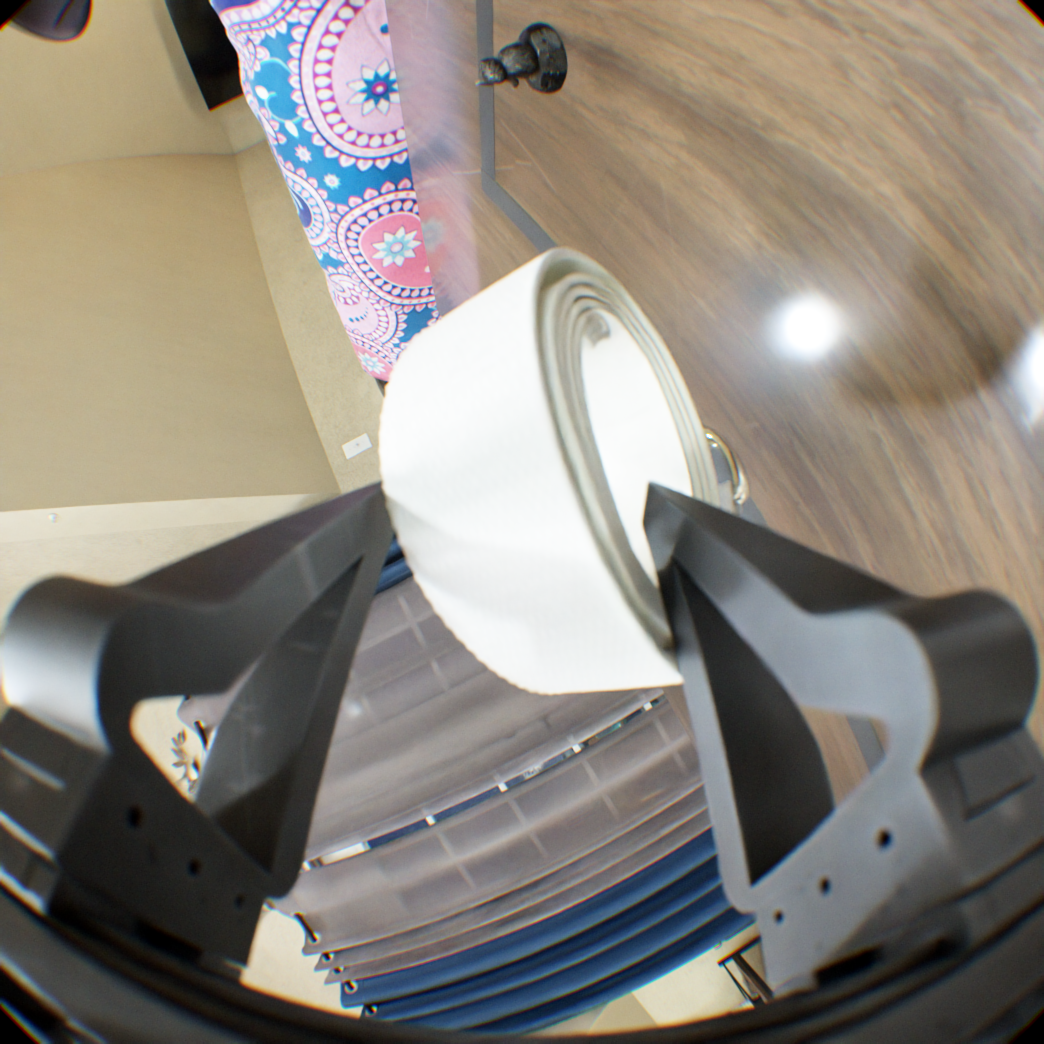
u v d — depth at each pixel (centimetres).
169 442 133.4
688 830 132.0
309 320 209.6
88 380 115.4
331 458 187.4
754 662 7.1
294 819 5.7
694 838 135.3
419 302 83.2
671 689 58.0
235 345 179.4
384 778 139.0
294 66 34.7
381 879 126.7
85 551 113.8
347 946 115.1
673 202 18.3
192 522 140.8
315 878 127.7
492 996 115.2
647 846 135.8
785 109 10.3
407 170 55.8
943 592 14.1
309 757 6.4
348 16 30.1
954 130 5.9
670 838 133.5
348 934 119.8
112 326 131.3
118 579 137.8
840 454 17.2
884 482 15.5
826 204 11.6
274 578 5.7
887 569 17.0
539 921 126.6
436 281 68.3
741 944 128.2
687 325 22.8
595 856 134.5
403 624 158.4
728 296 18.9
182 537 144.0
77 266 124.6
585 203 24.4
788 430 19.7
